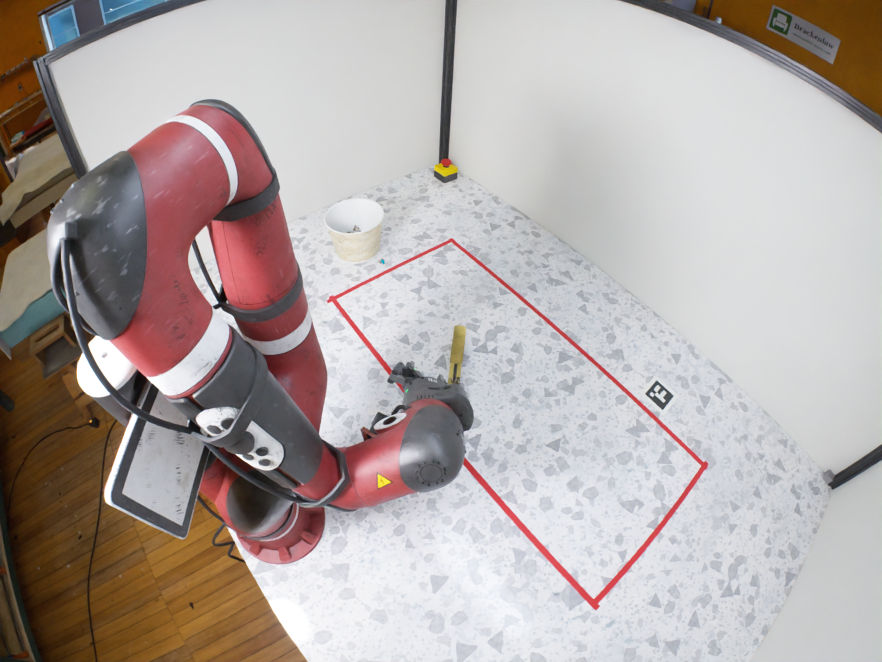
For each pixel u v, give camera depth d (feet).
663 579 2.333
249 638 3.829
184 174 0.881
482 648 2.094
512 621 2.210
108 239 0.711
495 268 4.233
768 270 2.692
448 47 4.191
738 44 1.932
